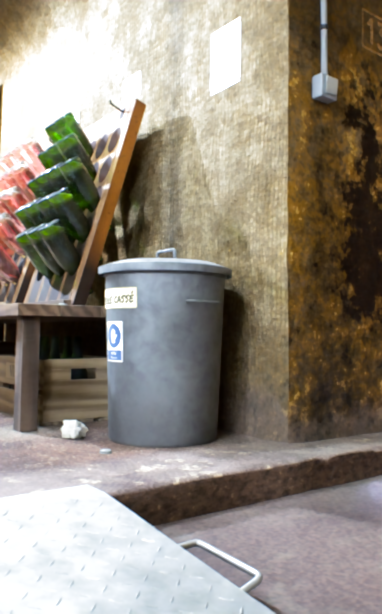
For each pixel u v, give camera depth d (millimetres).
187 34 2262
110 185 2217
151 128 2436
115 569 884
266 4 1911
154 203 2390
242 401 1924
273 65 1875
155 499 1264
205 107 2144
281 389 1790
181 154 2253
